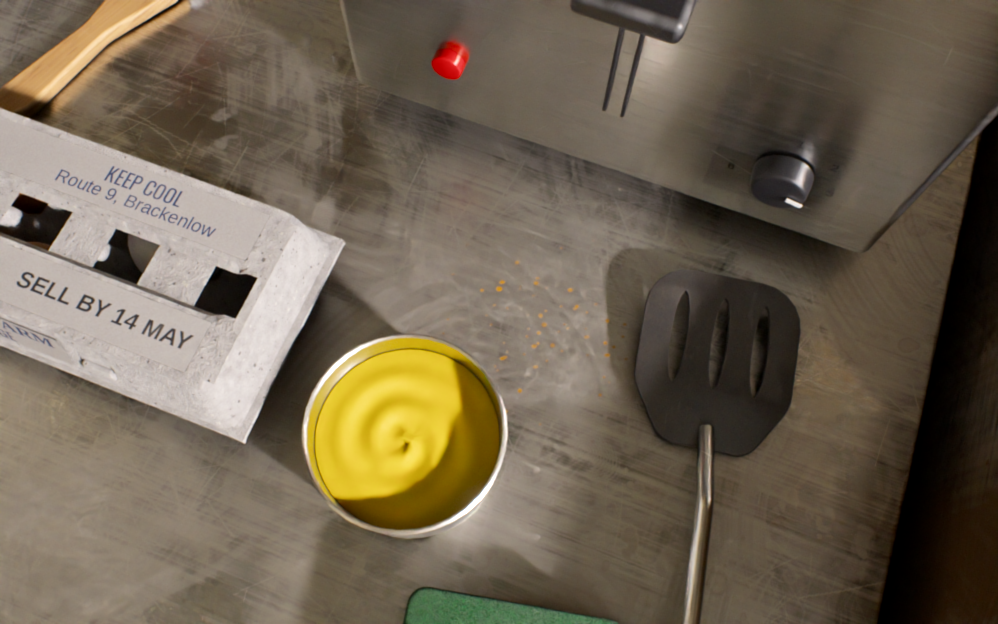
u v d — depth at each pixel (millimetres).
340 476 387
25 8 521
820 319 458
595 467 427
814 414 439
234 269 390
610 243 472
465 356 394
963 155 496
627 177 487
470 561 410
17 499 416
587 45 381
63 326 375
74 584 403
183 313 377
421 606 371
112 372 386
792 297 462
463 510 368
